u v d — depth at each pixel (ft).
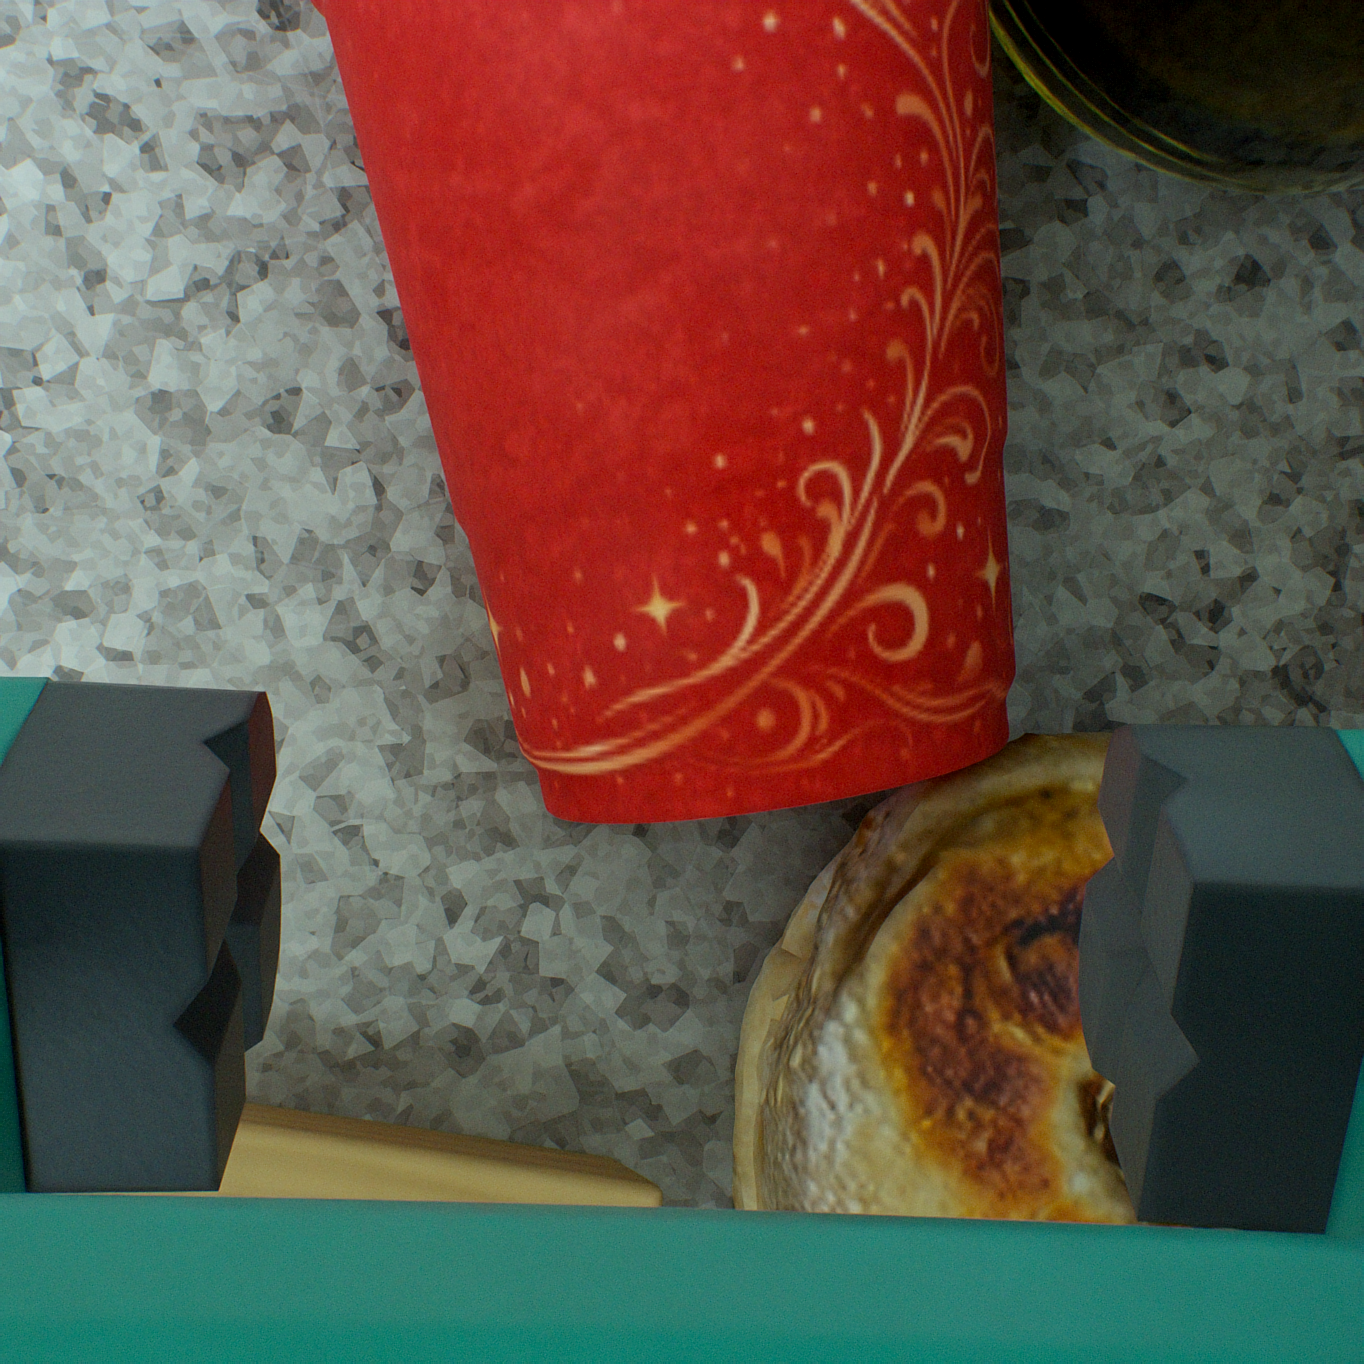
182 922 0.299
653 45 0.623
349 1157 0.708
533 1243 0.185
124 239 0.792
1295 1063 0.310
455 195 0.657
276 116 0.808
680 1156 0.813
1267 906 0.298
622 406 0.646
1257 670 0.881
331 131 0.812
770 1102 0.744
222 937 0.312
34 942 0.300
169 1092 0.312
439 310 0.679
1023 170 0.874
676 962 0.818
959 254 0.672
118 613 0.782
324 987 0.788
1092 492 0.870
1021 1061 0.725
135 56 0.798
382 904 0.795
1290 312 0.896
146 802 0.303
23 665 0.774
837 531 0.655
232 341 0.798
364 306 0.810
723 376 0.640
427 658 0.805
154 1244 0.183
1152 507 0.876
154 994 0.304
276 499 0.797
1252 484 0.886
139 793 0.305
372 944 0.793
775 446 0.645
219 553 0.791
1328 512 0.893
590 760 0.687
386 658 0.802
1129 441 0.876
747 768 0.668
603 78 0.627
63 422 0.783
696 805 0.674
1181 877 0.303
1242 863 0.301
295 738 0.793
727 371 0.640
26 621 0.775
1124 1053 0.333
